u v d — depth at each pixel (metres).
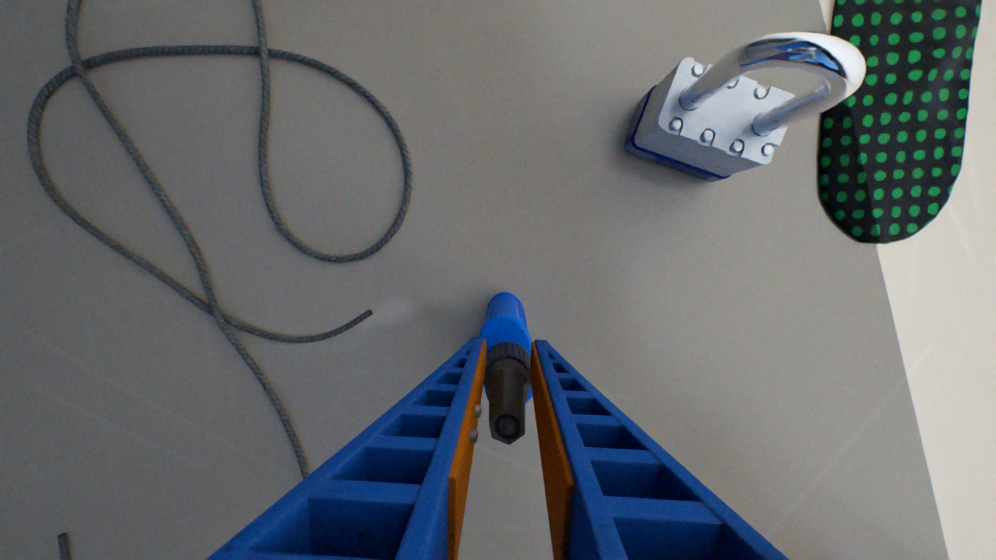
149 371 0.211
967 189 0.180
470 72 0.181
